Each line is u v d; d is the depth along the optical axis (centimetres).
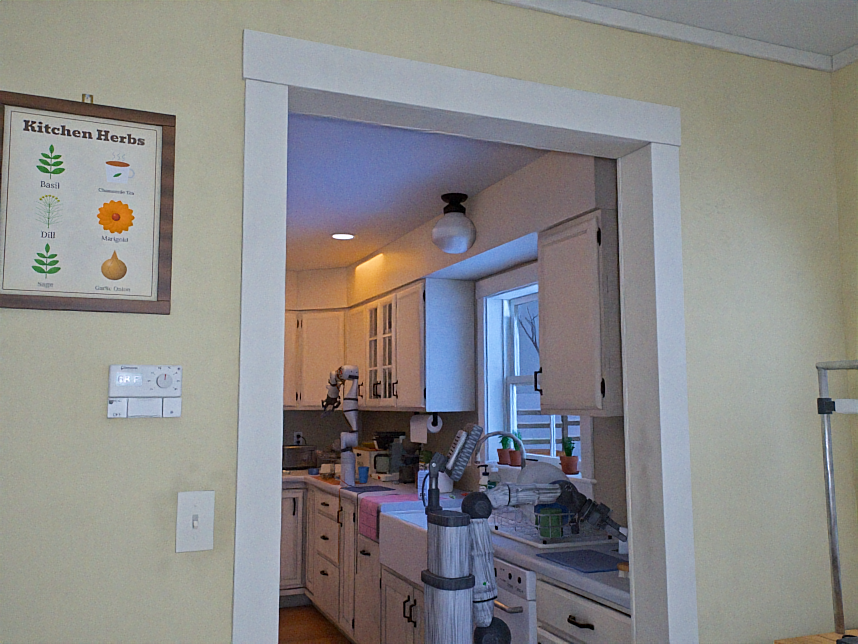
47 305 142.1
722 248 208.4
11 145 143.2
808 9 202.2
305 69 165.7
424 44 179.5
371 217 422.1
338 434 625.2
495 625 236.2
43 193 144.4
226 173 158.8
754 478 204.8
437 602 227.2
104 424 145.4
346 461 474.0
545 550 268.7
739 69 217.0
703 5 199.3
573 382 292.1
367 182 355.2
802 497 210.5
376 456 514.7
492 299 433.8
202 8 160.3
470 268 408.3
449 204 375.9
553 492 251.4
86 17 151.4
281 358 158.0
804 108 225.3
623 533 247.3
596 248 282.3
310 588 531.5
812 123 225.9
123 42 153.6
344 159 321.8
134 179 150.8
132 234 149.6
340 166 331.3
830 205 225.6
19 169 143.3
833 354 220.2
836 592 193.6
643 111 200.2
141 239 150.2
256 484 153.6
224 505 152.2
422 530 339.0
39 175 144.4
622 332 208.7
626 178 210.4
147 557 146.0
